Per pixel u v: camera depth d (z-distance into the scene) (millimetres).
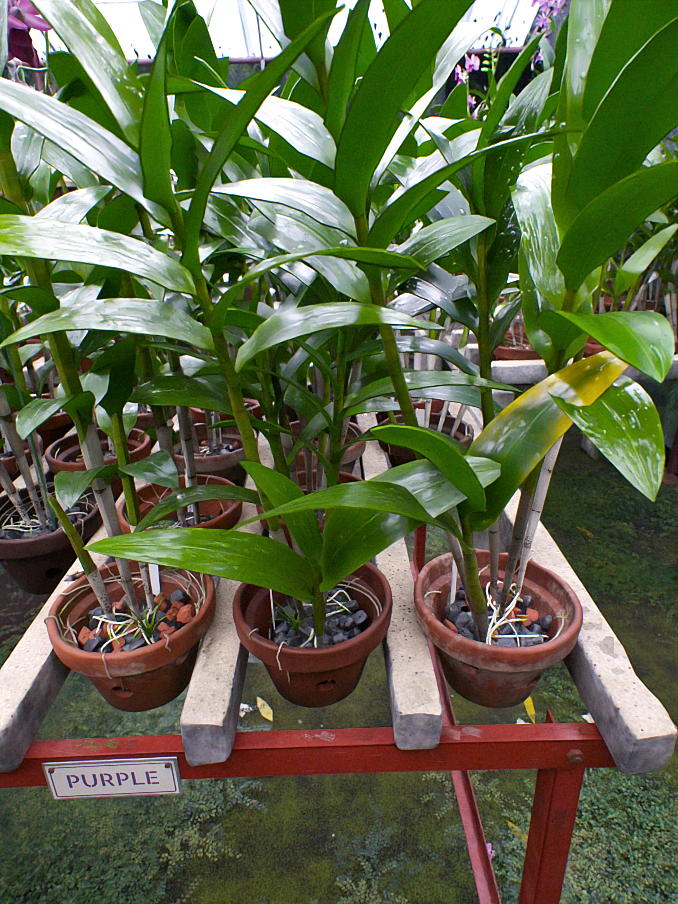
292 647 569
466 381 491
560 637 572
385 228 365
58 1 268
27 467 802
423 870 1160
